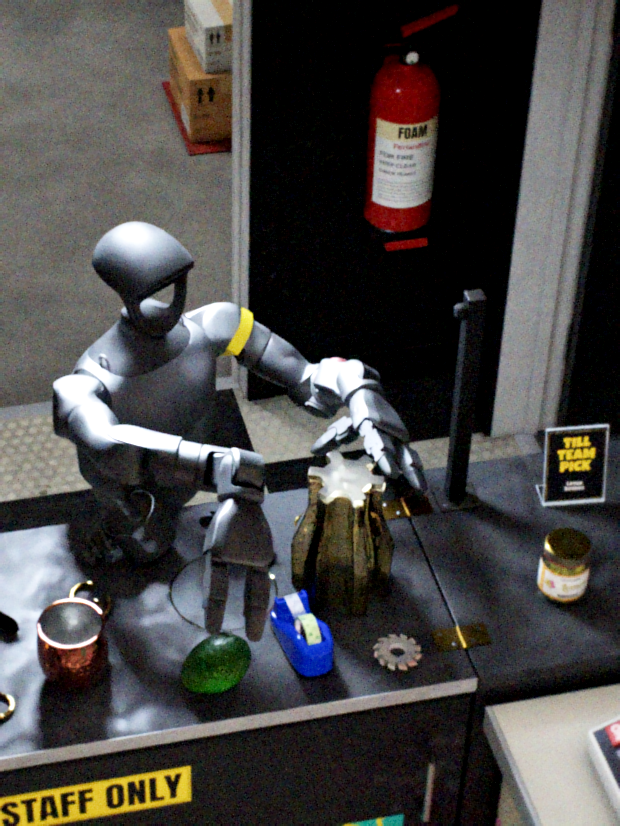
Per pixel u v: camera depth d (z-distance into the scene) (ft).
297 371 9.118
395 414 8.392
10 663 8.018
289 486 13.526
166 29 18.827
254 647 8.082
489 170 13.123
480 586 8.360
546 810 7.601
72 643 8.026
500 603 8.278
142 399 8.646
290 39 12.414
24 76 18.111
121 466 7.964
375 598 8.306
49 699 7.860
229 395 14.332
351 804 8.343
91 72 18.165
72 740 7.687
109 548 8.420
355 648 8.075
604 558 8.494
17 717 7.784
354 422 8.266
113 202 16.401
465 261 13.916
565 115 12.221
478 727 8.167
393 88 12.274
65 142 17.174
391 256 13.740
